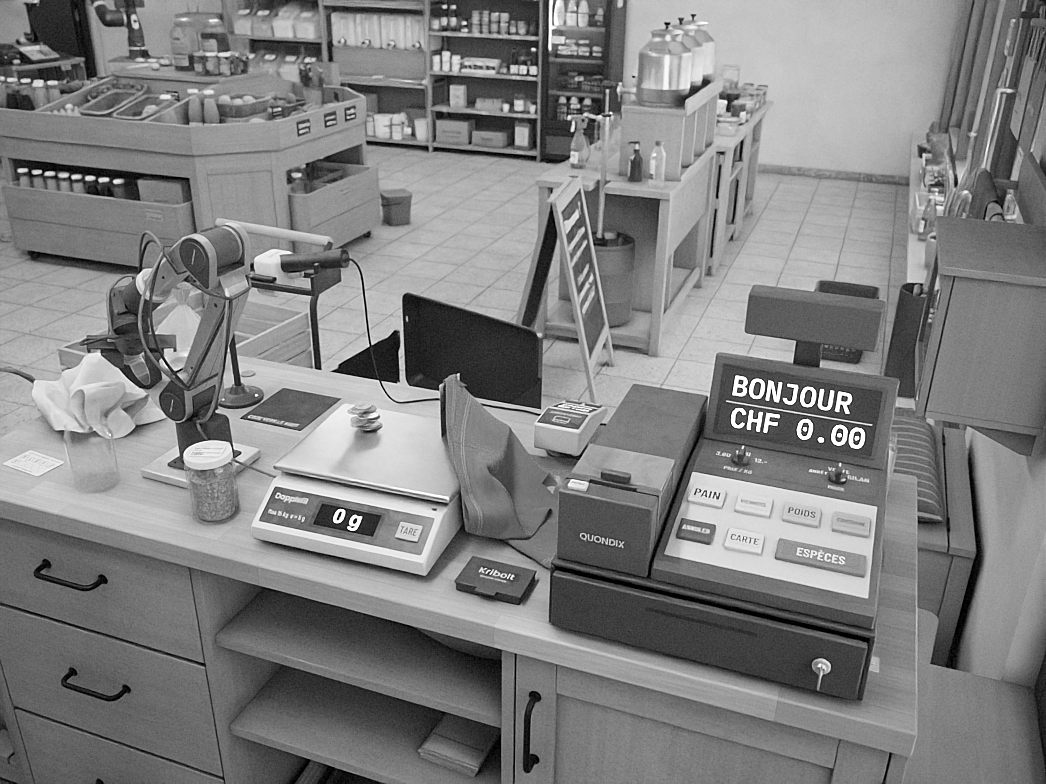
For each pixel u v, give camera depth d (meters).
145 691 1.679
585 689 1.316
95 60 9.123
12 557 1.658
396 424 1.618
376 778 1.568
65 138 5.254
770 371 1.400
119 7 7.950
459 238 6.190
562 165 4.596
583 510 1.217
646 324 4.609
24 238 5.540
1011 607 1.914
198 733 1.674
